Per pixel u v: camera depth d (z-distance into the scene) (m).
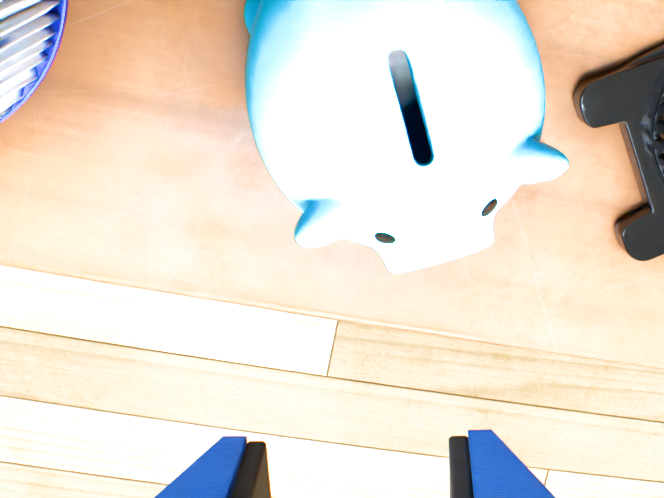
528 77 0.312
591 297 0.414
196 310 1.081
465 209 0.314
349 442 1.159
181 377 1.096
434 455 1.189
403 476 1.186
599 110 0.384
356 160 0.292
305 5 0.289
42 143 0.351
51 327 1.049
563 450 1.224
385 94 0.284
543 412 1.205
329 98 0.287
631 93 0.385
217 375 1.104
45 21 0.318
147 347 1.079
